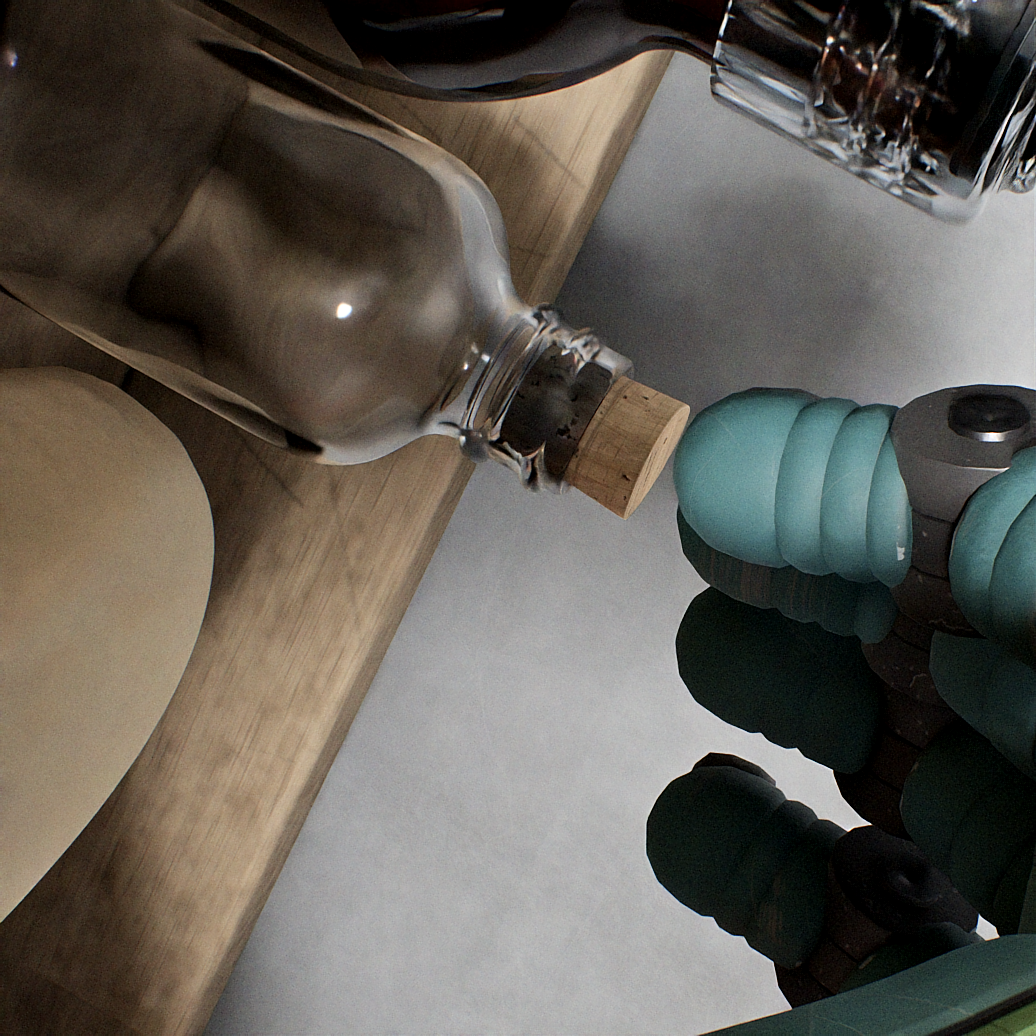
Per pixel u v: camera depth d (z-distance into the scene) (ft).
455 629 1.150
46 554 0.727
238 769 1.083
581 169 0.948
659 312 1.070
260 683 1.065
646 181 1.053
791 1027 0.215
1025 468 0.358
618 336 1.079
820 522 0.385
